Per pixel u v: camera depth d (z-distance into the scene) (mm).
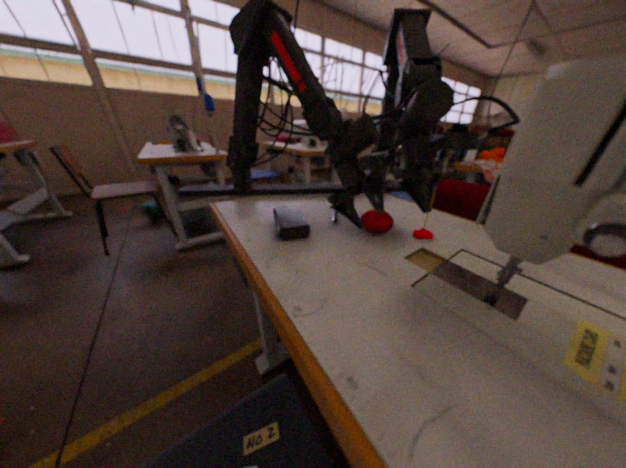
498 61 6293
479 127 5360
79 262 1468
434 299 273
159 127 3024
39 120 2386
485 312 256
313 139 2139
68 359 876
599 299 282
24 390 772
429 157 374
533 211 201
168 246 1693
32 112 2337
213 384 810
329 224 472
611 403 173
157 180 3247
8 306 1110
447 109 311
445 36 4758
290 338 217
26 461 613
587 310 264
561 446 148
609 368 198
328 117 410
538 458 142
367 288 287
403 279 307
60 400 748
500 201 220
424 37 412
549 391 179
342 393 173
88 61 2417
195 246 1706
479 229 474
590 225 173
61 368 844
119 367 854
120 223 2041
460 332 229
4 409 720
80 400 750
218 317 1090
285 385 428
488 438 150
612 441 151
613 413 166
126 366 859
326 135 405
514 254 238
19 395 758
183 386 800
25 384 789
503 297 280
